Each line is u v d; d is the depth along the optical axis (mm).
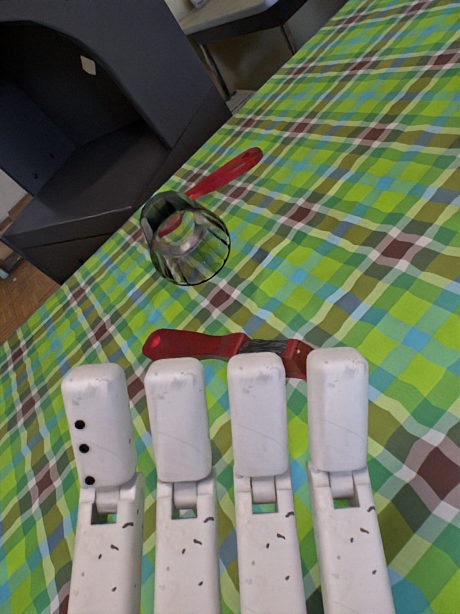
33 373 452
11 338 534
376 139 372
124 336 400
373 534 95
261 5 1084
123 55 704
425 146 331
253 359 97
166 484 103
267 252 359
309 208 364
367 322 262
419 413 212
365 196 334
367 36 507
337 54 523
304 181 393
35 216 1040
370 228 310
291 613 89
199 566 93
